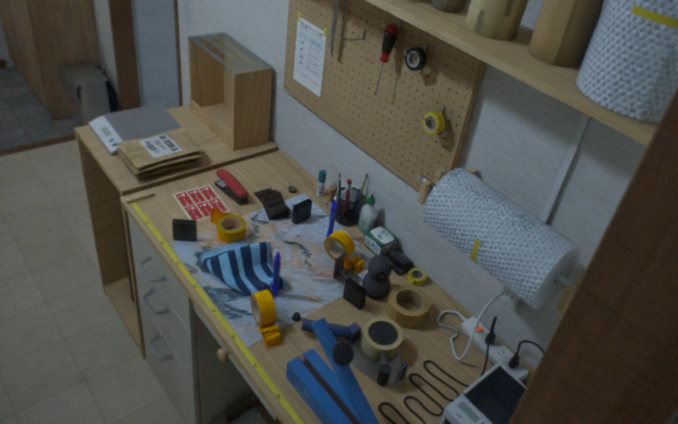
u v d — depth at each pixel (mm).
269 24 1885
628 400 490
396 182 1616
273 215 1692
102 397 2007
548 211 1232
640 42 794
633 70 813
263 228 1672
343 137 1749
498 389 1190
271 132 2083
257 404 1954
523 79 938
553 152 1192
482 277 1460
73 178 2987
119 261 2352
